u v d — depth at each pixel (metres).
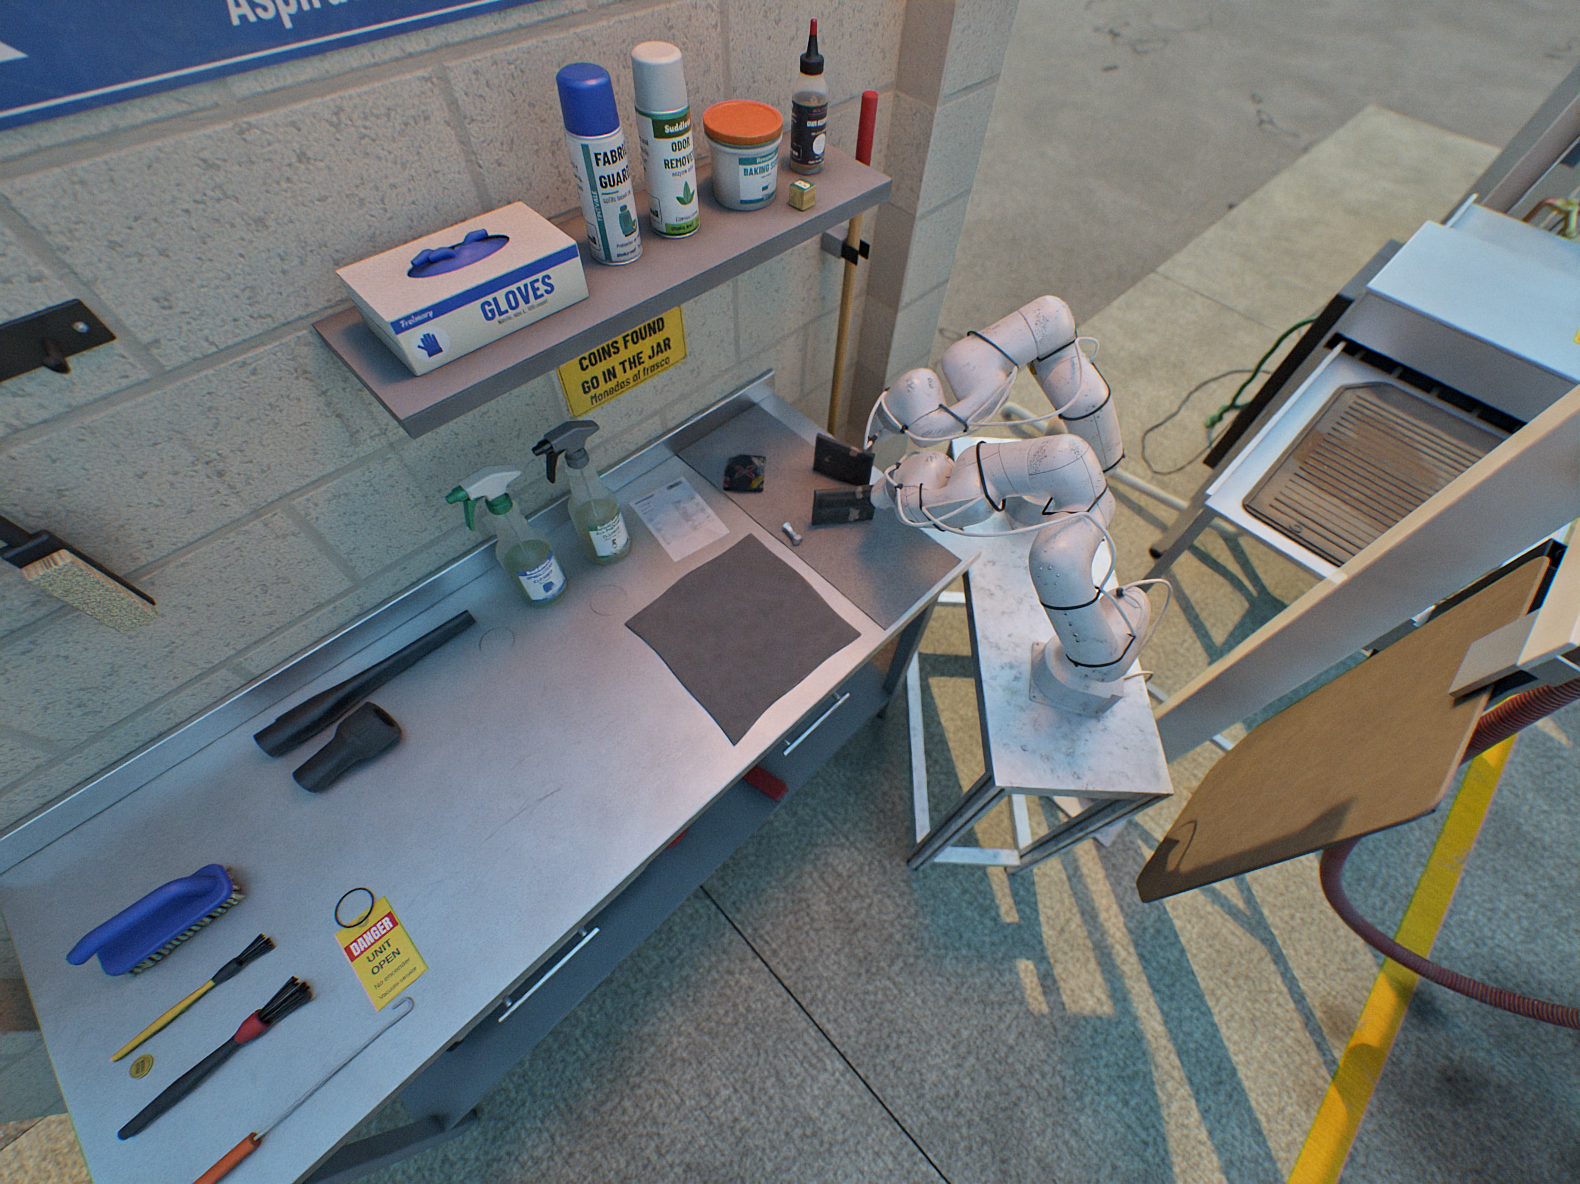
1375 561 0.975
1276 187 4.017
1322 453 1.435
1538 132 2.635
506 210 0.791
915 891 1.781
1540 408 1.449
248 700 1.017
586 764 1.026
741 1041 1.584
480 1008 0.850
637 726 1.063
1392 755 0.725
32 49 0.515
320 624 1.042
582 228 0.902
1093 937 1.739
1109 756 1.152
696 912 1.730
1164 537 2.354
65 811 0.918
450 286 0.706
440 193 0.782
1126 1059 1.597
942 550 1.278
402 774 1.006
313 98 0.651
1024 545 1.397
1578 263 1.927
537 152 0.831
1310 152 4.295
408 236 0.787
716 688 1.101
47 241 0.585
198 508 0.810
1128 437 2.773
